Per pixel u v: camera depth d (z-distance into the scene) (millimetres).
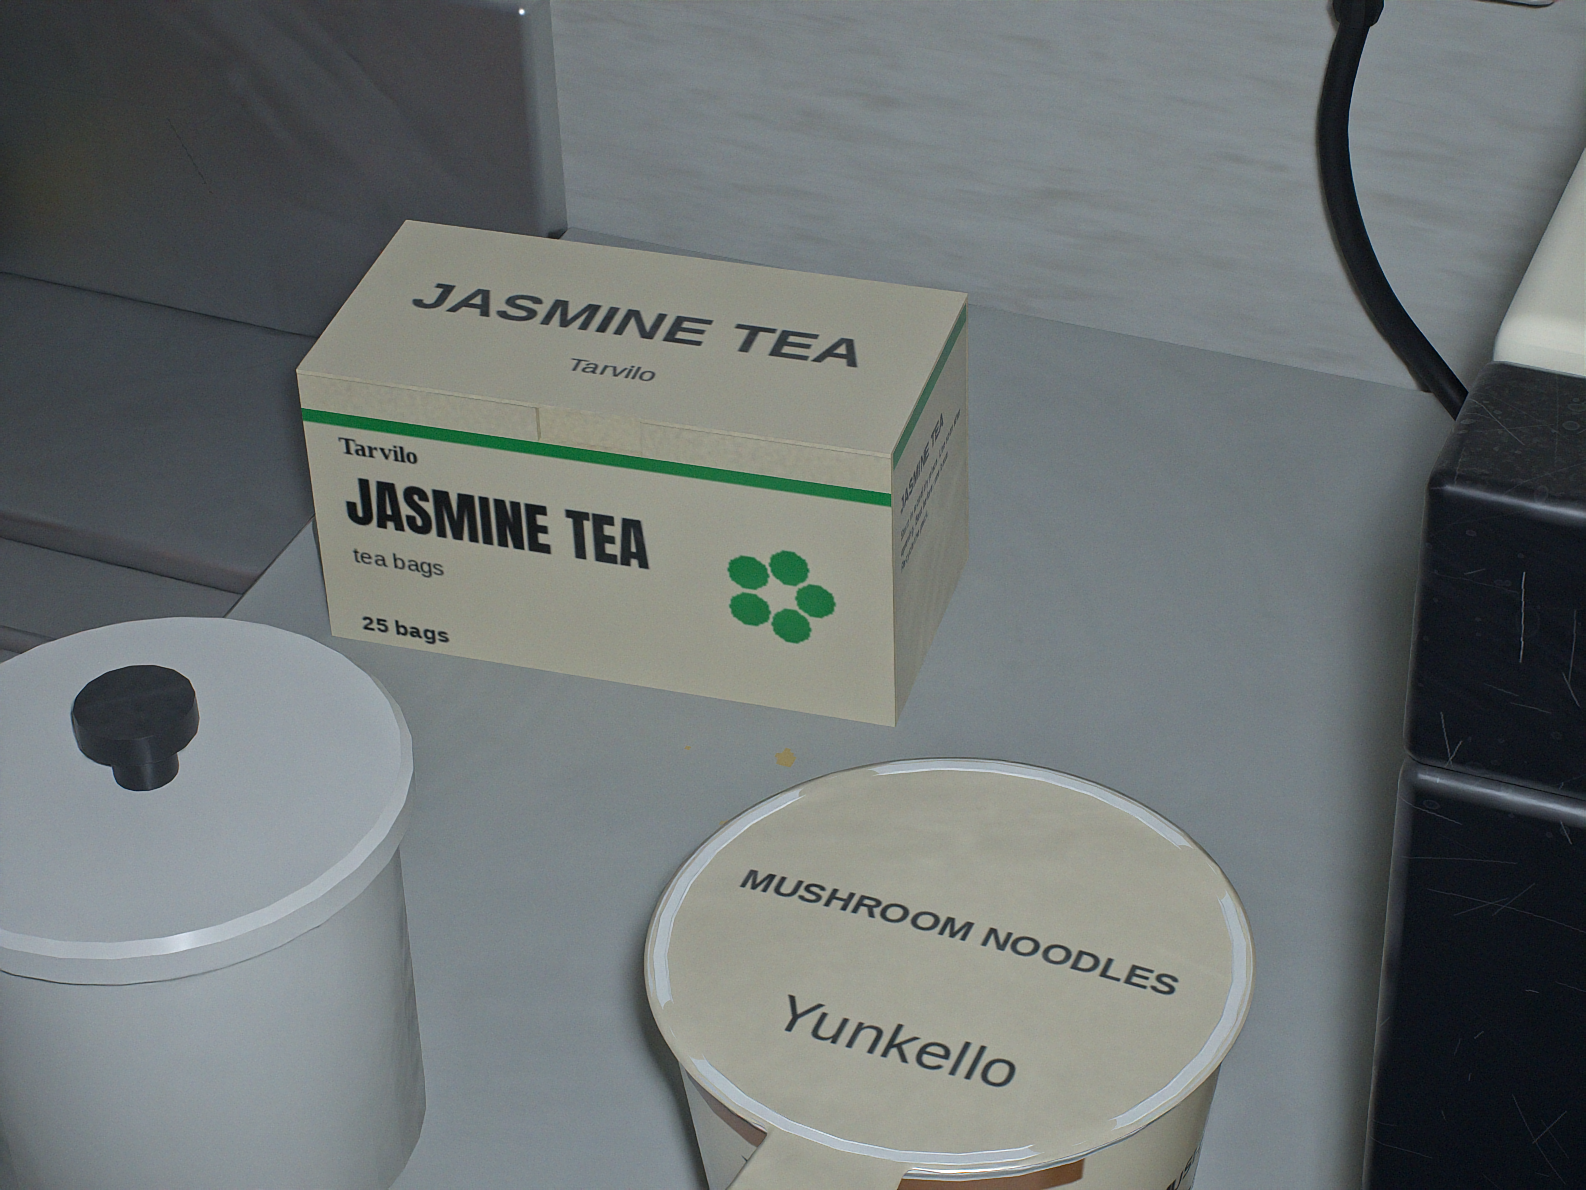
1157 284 947
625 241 975
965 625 832
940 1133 552
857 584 782
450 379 787
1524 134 879
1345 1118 701
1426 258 910
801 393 779
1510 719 425
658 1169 696
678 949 587
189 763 656
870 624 788
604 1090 714
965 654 824
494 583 813
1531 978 446
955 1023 570
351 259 1009
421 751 801
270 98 987
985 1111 555
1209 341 950
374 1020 666
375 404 792
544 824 780
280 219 1011
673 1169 696
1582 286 438
